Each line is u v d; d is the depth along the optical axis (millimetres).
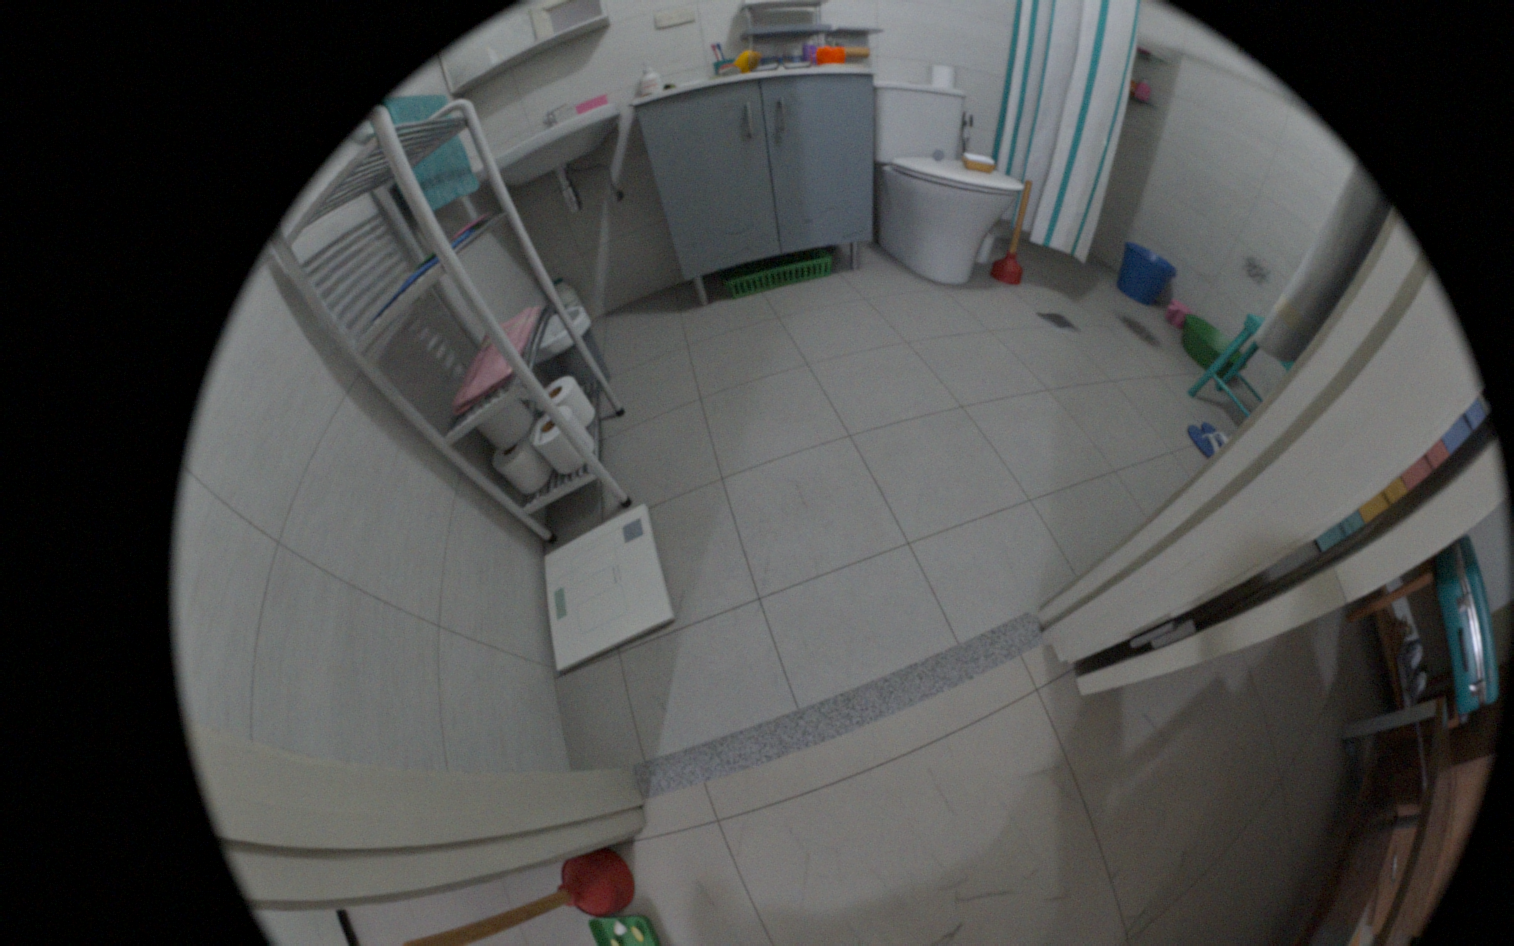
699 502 790
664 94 357
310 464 148
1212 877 452
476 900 455
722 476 813
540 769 509
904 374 922
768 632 687
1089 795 561
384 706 243
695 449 846
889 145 781
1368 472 95
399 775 177
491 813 259
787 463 819
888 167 839
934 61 484
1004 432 847
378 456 282
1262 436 189
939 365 938
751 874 536
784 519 768
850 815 573
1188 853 487
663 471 827
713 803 581
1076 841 532
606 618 676
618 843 547
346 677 193
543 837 325
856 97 510
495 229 522
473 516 521
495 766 408
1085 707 619
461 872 187
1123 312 1142
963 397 890
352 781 116
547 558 729
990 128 794
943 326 1013
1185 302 1093
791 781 595
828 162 719
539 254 795
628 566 714
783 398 896
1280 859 417
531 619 644
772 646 678
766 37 326
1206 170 476
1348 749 460
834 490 790
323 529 180
